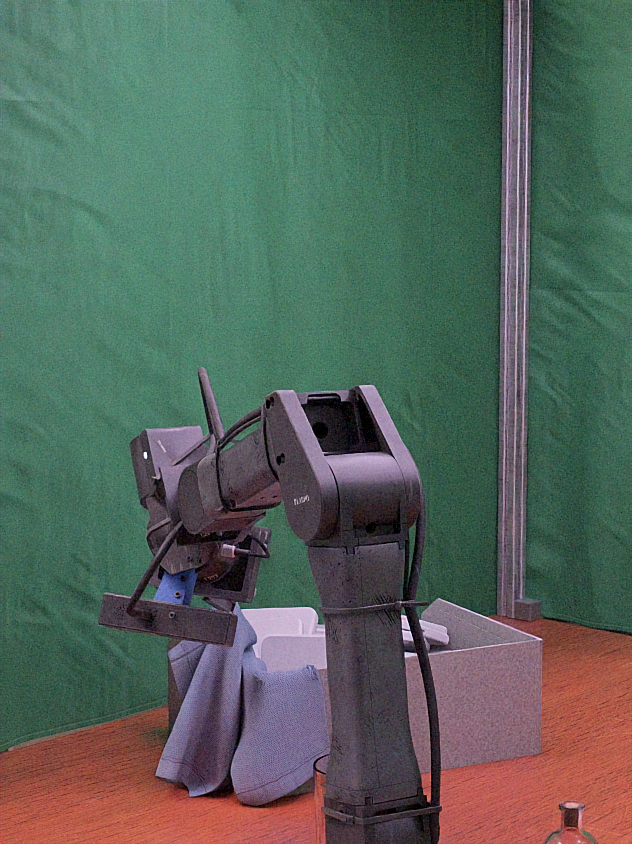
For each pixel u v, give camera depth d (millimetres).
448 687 1863
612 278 2411
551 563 2532
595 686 2188
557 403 2498
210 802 1775
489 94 2449
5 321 1899
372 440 1400
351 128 2261
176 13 2035
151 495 1621
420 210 2375
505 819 1725
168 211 2056
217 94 2088
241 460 1455
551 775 1855
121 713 2063
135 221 2020
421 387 2407
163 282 2061
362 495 1319
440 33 2371
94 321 1984
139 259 2030
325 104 2216
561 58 2434
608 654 2340
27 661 1964
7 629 1936
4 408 1909
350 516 1315
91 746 1955
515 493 2515
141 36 2004
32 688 1973
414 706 1847
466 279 2451
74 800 1781
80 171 1950
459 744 1877
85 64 1944
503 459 2521
